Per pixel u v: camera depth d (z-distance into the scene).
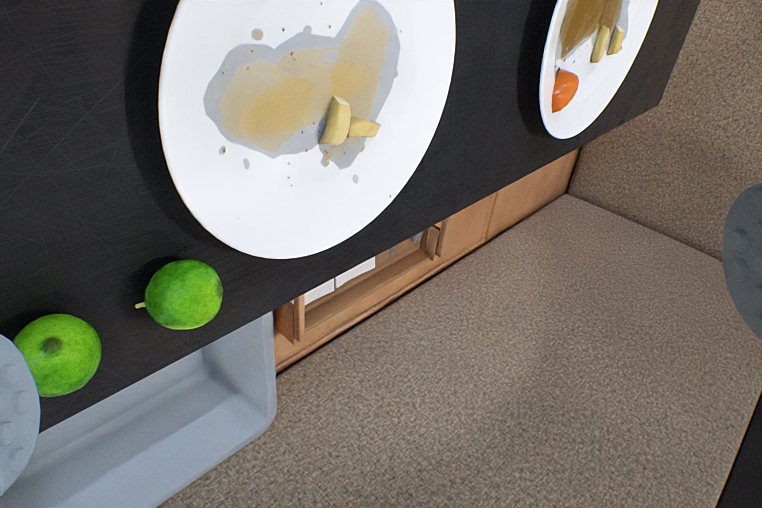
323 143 0.335
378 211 0.399
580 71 0.596
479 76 0.457
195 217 0.277
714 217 1.385
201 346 0.359
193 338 0.350
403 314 1.118
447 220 1.039
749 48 1.196
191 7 0.222
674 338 1.116
